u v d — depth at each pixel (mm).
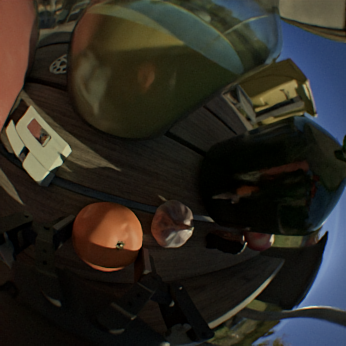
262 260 275
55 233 63
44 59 72
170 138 212
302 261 548
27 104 76
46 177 85
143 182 160
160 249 158
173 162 190
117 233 93
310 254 508
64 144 96
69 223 82
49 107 100
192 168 209
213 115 268
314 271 304
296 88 1020
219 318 73
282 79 1085
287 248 817
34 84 77
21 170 76
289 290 440
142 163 163
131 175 153
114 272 119
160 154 180
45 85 100
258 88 1462
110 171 140
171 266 162
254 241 218
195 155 217
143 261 90
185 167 201
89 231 80
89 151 129
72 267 93
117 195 141
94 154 131
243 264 255
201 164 222
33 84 75
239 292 127
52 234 55
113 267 86
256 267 226
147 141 171
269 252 928
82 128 126
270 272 182
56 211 99
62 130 112
